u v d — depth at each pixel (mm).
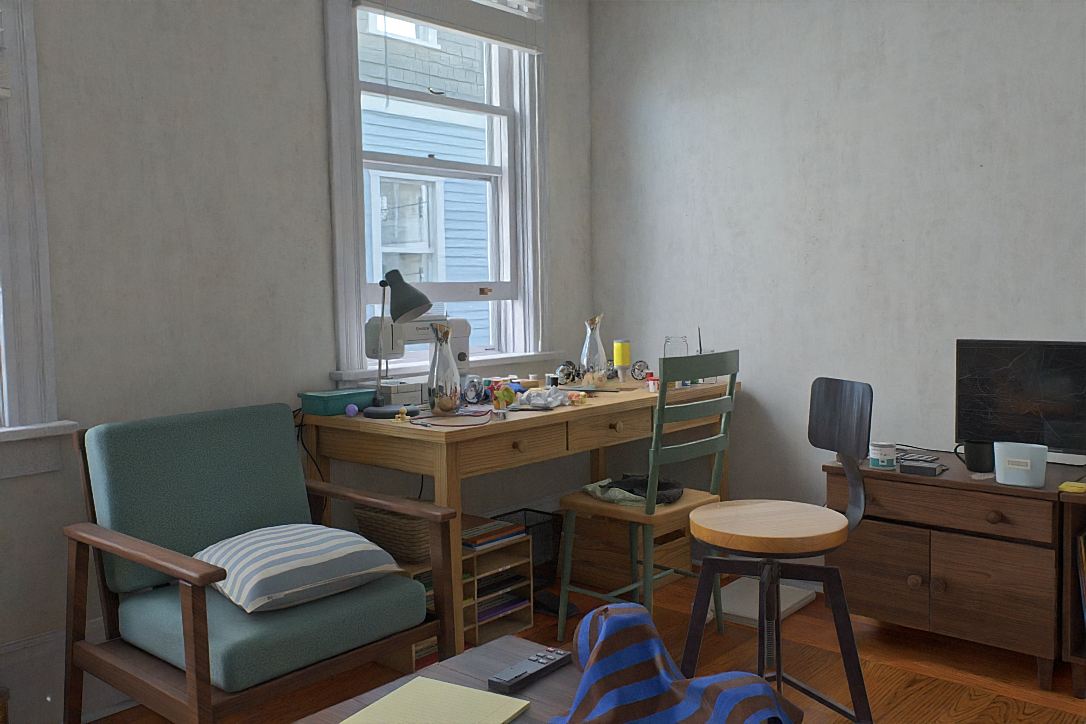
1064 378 2715
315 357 2999
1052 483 2596
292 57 2902
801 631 3025
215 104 2719
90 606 2503
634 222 3872
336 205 3014
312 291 2982
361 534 2901
